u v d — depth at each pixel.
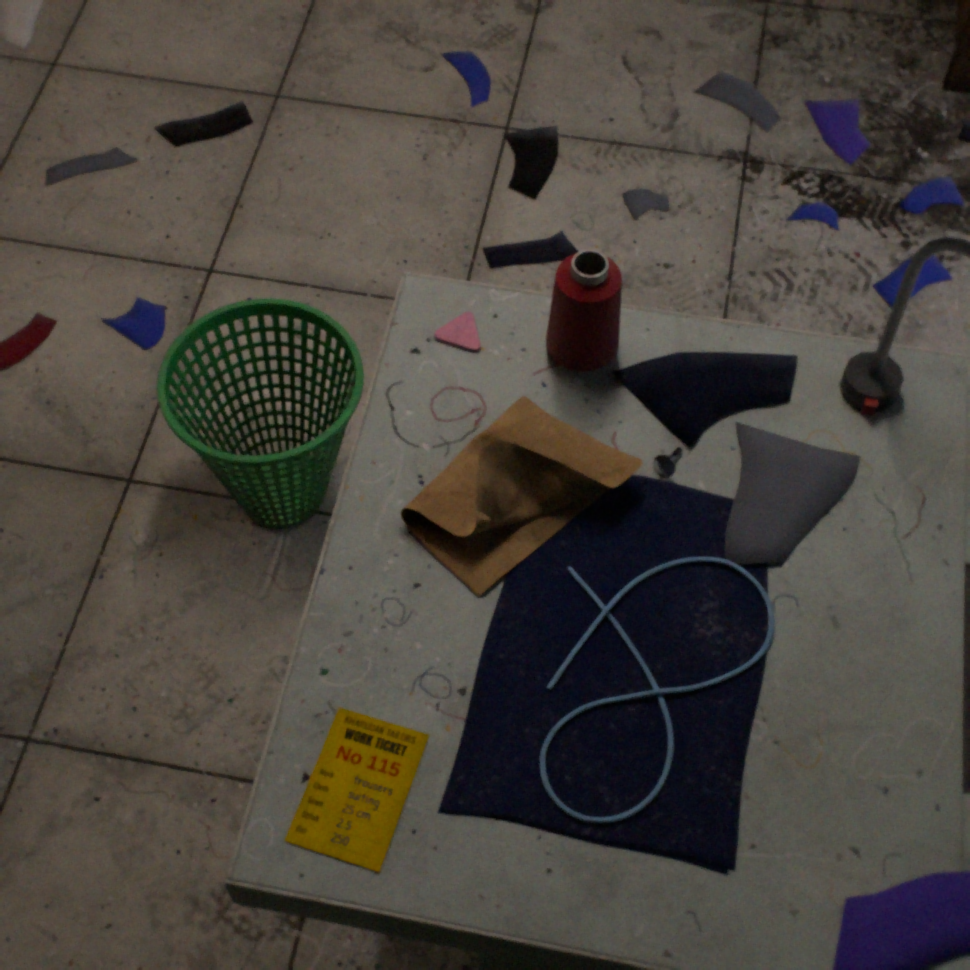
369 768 1.047
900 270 2.301
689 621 1.109
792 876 1.003
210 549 2.035
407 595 1.124
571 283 1.165
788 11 2.640
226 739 1.880
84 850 1.802
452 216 2.375
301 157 2.450
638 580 1.125
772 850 1.013
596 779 1.041
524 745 1.055
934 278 2.293
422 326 1.270
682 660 1.091
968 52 2.450
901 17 2.628
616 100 2.520
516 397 1.227
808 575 1.132
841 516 1.161
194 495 2.084
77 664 1.940
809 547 1.145
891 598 1.120
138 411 2.165
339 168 2.436
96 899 1.769
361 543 1.150
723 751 1.052
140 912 1.760
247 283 2.300
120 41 2.608
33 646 1.955
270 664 1.937
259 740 1.879
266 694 1.914
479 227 2.362
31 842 1.808
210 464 1.867
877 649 1.097
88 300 2.282
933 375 1.237
